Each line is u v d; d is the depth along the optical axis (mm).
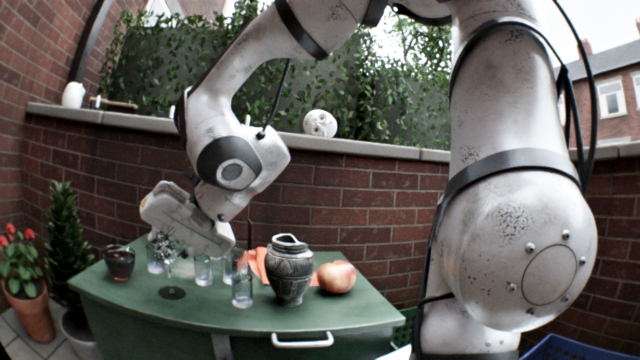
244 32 327
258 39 316
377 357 417
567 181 113
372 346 417
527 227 99
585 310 493
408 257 1007
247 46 334
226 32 1146
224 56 342
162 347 277
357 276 654
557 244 88
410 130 1491
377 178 998
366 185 980
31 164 457
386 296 957
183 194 356
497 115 166
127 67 982
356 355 404
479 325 172
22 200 393
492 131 162
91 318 220
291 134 886
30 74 435
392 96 1476
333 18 279
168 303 330
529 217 101
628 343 231
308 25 275
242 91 1253
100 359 268
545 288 83
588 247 84
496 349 145
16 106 360
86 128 623
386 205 999
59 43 622
